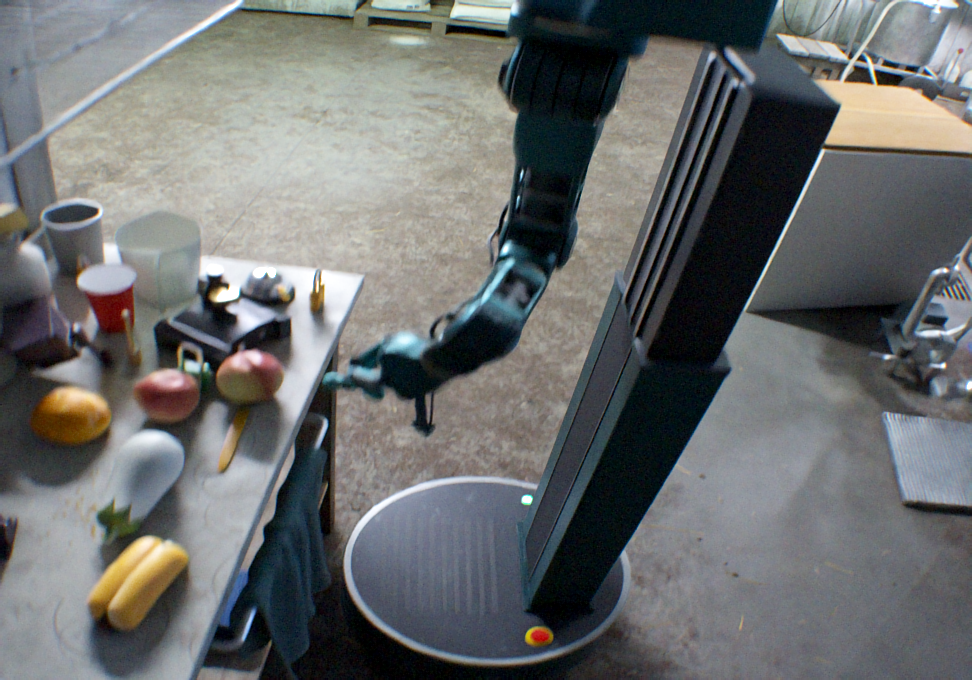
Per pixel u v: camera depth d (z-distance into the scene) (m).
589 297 2.892
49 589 0.886
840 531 2.158
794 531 2.145
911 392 2.673
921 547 2.133
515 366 2.563
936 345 2.469
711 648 1.832
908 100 2.907
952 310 3.115
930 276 2.348
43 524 0.958
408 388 1.050
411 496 1.820
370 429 2.287
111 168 3.277
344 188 3.312
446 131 3.838
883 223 2.720
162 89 3.965
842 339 2.866
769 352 2.759
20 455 1.039
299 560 1.161
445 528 1.758
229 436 1.113
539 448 2.300
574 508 1.352
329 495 1.859
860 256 2.829
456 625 1.568
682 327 1.045
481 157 3.656
